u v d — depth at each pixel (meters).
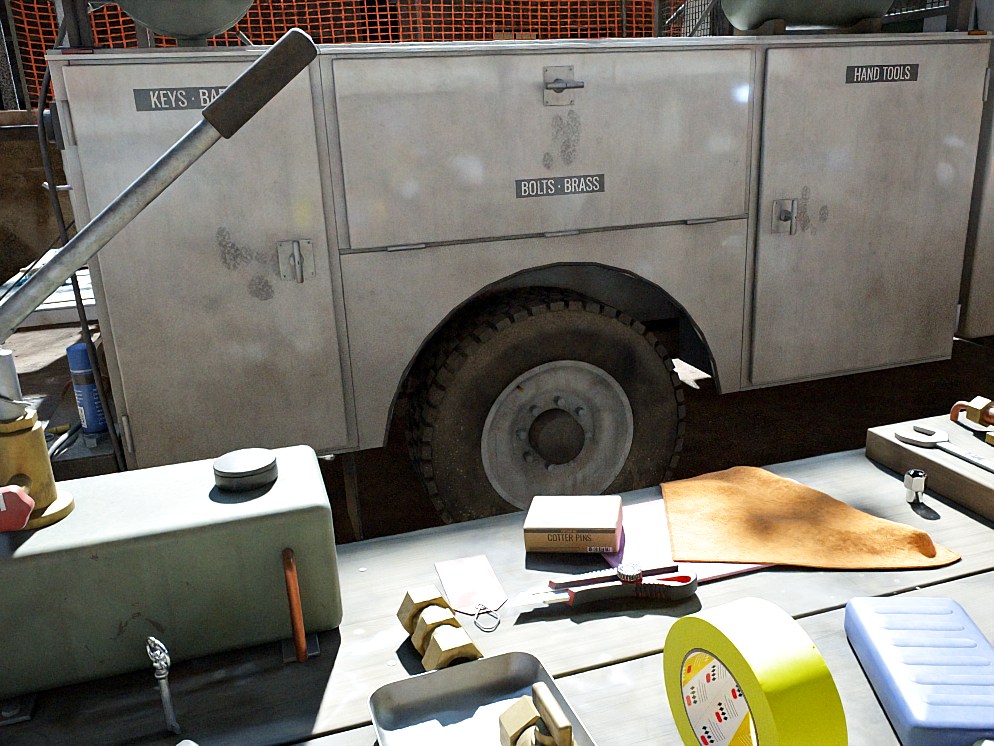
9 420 0.657
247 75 0.644
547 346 2.264
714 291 2.359
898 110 2.353
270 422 2.052
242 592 0.690
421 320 2.120
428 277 2.094
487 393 2.250
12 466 0.662
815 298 2.445
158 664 0.607
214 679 0.682
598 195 2.149
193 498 0.711
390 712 0.623
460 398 2.223
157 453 1.989
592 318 2.286
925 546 0.812
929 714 0.561
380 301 2.074
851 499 0.939
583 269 2.607
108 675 0.677
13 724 0.641
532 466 2.428
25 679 0.655
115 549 0.649
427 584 0.806
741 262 2.360
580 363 2.325
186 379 1.962
